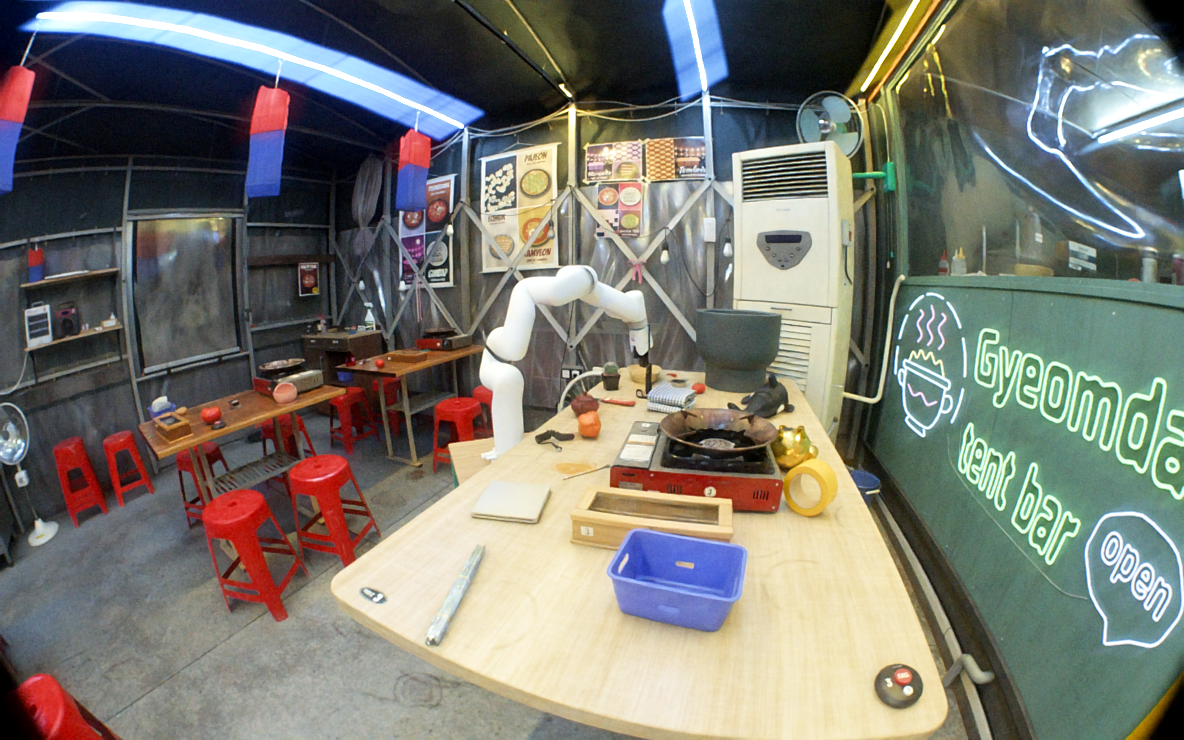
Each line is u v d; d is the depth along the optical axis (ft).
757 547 2.133
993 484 2.846
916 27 3.152
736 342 5.225
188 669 2.100
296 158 9.671
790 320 6.305
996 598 2.246
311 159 10.255
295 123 7.672
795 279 6.061
